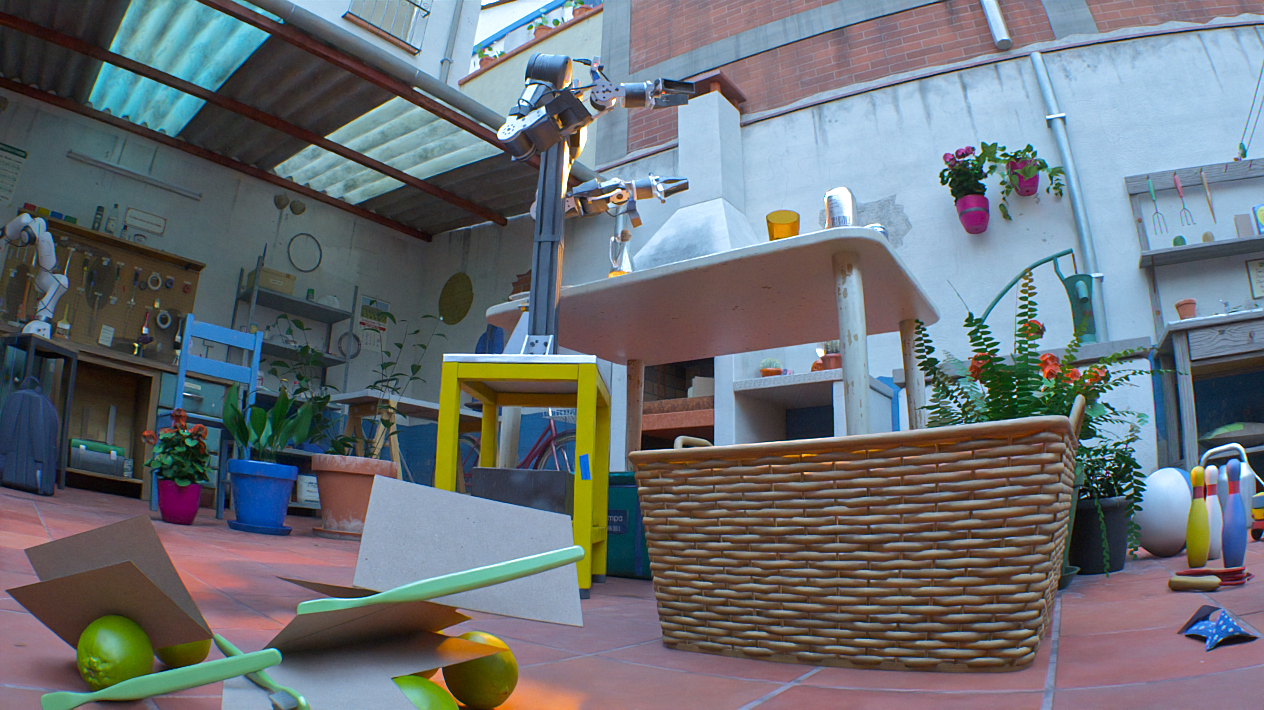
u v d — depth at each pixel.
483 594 0.409
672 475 0.784
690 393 3.691
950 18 3.486
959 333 3.184
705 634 0.740
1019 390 1.026
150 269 3.960
